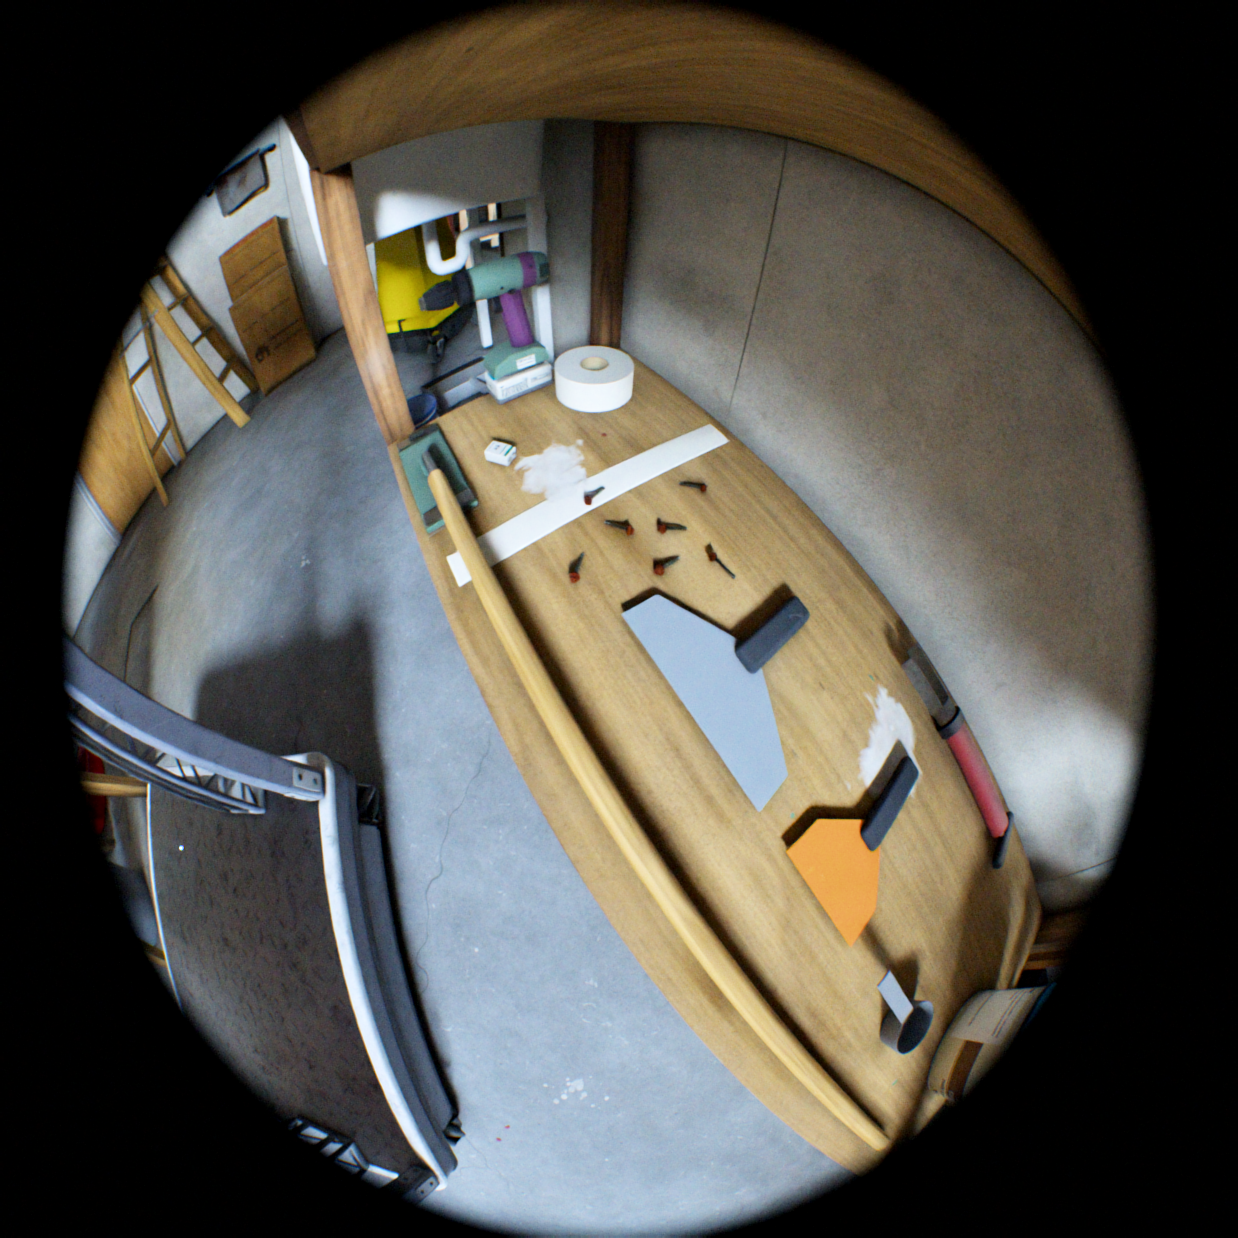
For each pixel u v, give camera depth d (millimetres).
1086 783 158
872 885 291
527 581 460
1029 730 277
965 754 331
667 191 417
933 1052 151
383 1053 199
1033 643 257
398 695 577
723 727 378
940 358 254
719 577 474
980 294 160
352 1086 152
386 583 675
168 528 777
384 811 488
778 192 290
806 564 492
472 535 436
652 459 567
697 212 409
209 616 612
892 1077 154
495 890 455
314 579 674
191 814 263
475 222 728
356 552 708
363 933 294
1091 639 158
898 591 465
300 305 1050
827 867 307
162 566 685
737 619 448
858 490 462
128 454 623
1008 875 259
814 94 67
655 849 305
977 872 278
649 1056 339
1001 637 309
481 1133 234
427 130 195
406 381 1037
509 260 445
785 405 507
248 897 242
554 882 467
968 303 181
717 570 478
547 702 351
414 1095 191
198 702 507
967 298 178
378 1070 180
